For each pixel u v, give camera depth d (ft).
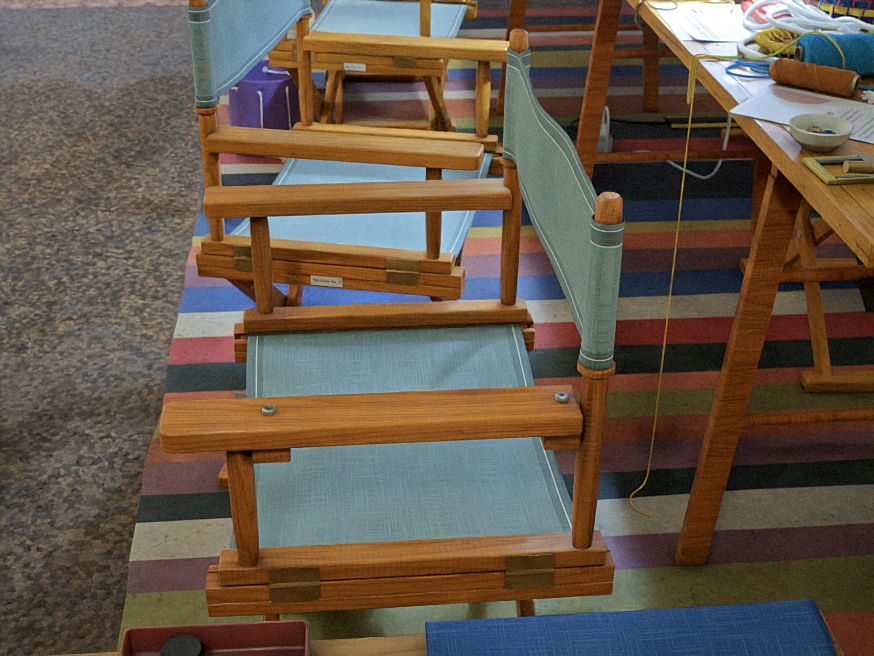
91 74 13.664
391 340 5.505
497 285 9.182
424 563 4.046
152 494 6.883
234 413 3.741
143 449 7.271
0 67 13.879
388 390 5.224
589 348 3.705
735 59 5.816
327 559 4.033
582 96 13.099
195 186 10.819
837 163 4.637
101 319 8.670
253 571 3.996
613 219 3.496
